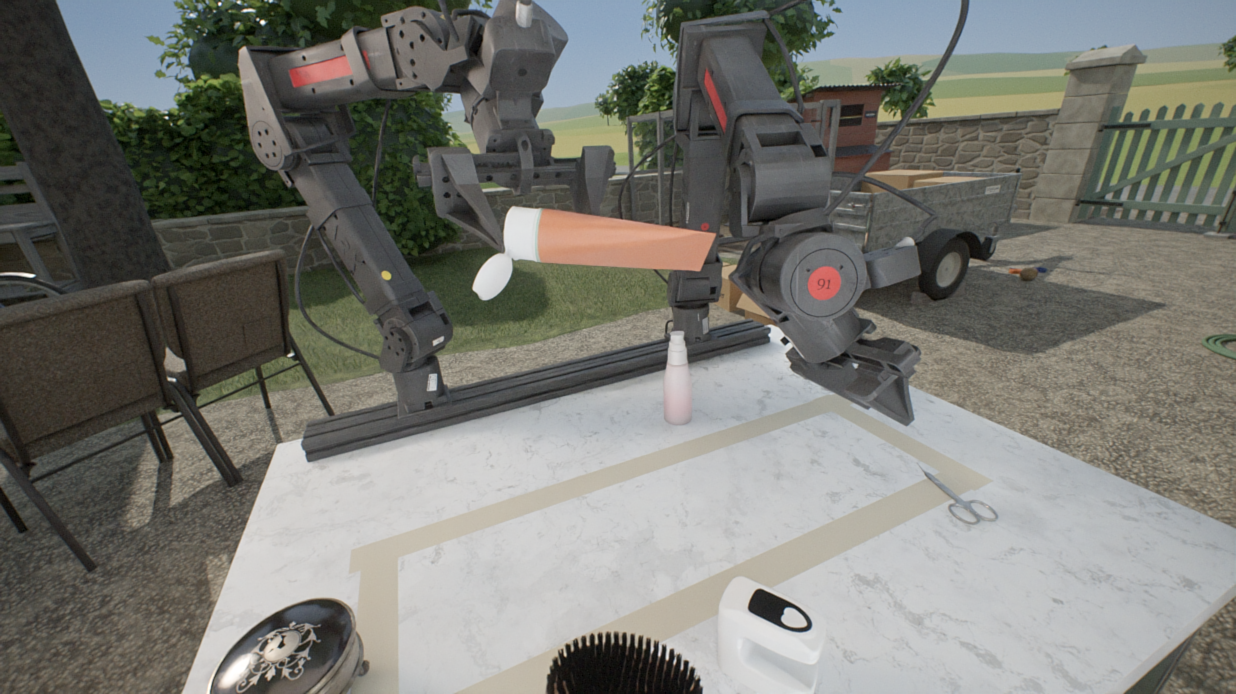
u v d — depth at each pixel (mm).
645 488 526
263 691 291
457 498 529
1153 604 368
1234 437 1846
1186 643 450
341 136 574
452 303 4112
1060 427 1972
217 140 5374
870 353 386
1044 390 2243
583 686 309
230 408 2578
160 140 5330
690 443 597
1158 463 1738
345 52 466
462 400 674
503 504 516
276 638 320
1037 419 2034
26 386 1417
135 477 2046
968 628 359
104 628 1373
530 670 350
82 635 1356
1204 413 2001
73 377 1511
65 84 3216
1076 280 3673
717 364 799
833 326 404
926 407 640
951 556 420
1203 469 1696
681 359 605
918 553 425
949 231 3271
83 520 1810
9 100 3083
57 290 3176
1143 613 362
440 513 509
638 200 7077
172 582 1512
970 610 372
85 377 1540
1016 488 491
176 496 1909
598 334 3245
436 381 648
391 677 352
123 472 2086
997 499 479
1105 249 4434
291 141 543
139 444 2293
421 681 348
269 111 517
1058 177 5553
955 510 469
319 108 568
